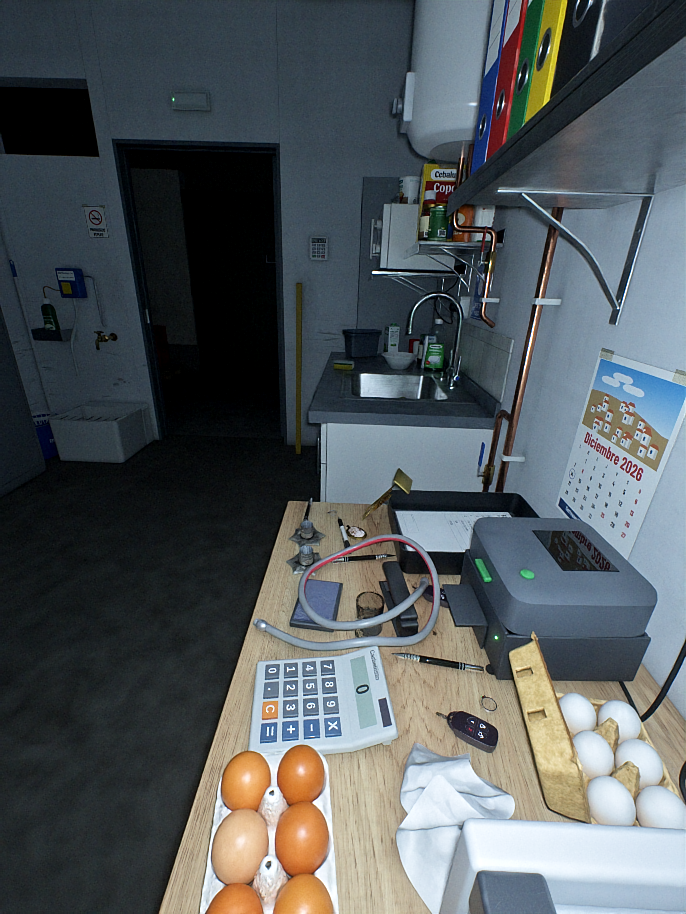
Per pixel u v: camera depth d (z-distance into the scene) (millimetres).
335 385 1609
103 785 1093
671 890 251
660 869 252
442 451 1320
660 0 229
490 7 872
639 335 659
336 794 447
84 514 2333
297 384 3096
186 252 5262
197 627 1600
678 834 269
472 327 1569
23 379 3099
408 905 368
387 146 2589
